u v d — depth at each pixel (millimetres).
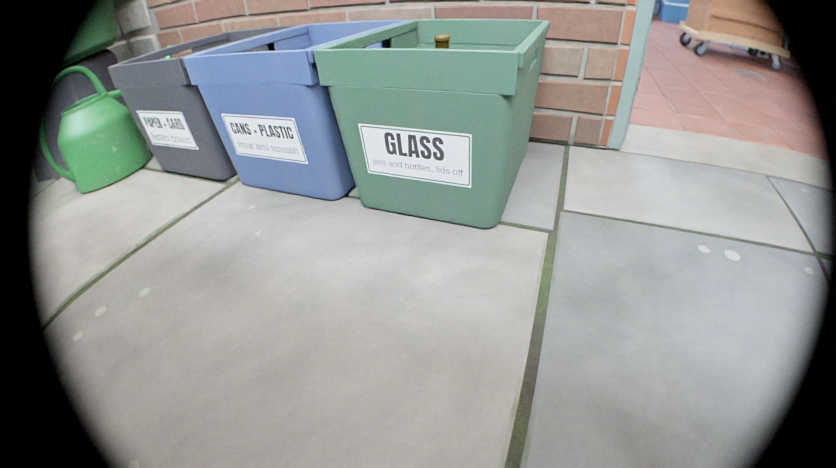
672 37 2304
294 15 873
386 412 336
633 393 335
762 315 392
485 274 485
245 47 684
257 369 378
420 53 428
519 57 394
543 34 568
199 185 748
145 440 306
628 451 290
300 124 566
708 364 350
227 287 486
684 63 1573
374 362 383
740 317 395
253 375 372
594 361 369
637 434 302
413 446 309
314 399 349
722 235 530
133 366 378
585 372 359
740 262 472
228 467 292
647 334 391
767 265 461
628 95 714
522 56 393
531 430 316
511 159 533
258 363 385
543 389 348
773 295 415
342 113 523
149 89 652
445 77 434
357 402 346
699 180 666
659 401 325
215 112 622
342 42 523
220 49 631
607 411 323
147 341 409
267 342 408
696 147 791
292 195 687
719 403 313
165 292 480
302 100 534
